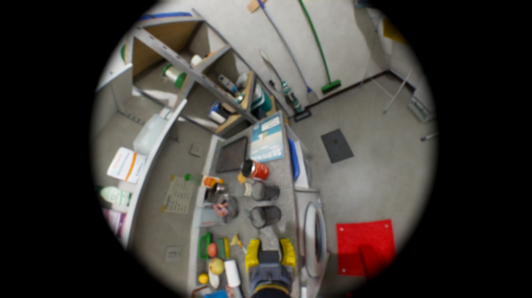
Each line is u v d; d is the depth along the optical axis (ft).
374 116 2.830
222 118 2.460
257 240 0.507
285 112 5.355
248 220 1.209
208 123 2.715
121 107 0.971
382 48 2.104
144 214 1.007
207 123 2.687
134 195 0.670
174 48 1.974
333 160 3.293
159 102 1.648
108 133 0.858
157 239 0.984
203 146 2.297
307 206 1.899
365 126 2.960
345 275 1.460
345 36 2.195
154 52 1.361
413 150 1.678
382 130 2.515
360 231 1.866
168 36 1.383
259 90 3.494
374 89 3.075
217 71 3.453
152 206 1.155
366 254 1.238
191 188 1.821
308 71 3.459
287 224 0.947
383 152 2.308
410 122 1.900
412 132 1.803
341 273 1.534
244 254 1.030
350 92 3.803
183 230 1.374
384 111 2.561
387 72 2.683
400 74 2.201
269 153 1.551
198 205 1.801
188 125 2.209
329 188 3.007
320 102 4.670
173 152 1.766
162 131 1.134
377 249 1.359
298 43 2.647
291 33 2.404
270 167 1.442
